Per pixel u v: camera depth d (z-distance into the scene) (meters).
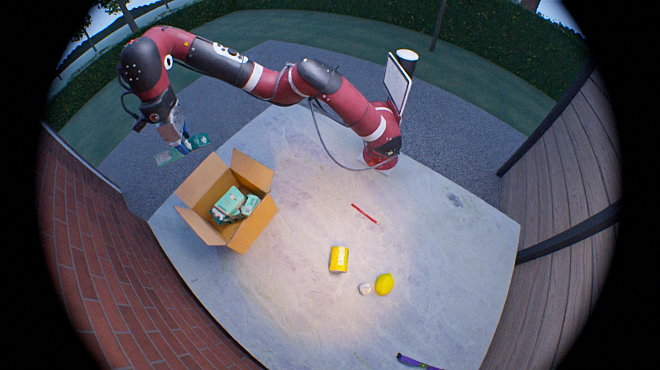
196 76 3.403
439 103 2.664
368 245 0.880
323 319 0.713
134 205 1.812
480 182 1.918
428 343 0.630
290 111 1.379
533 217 1.070
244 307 0.731
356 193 1.023
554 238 0.717
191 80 3.328
